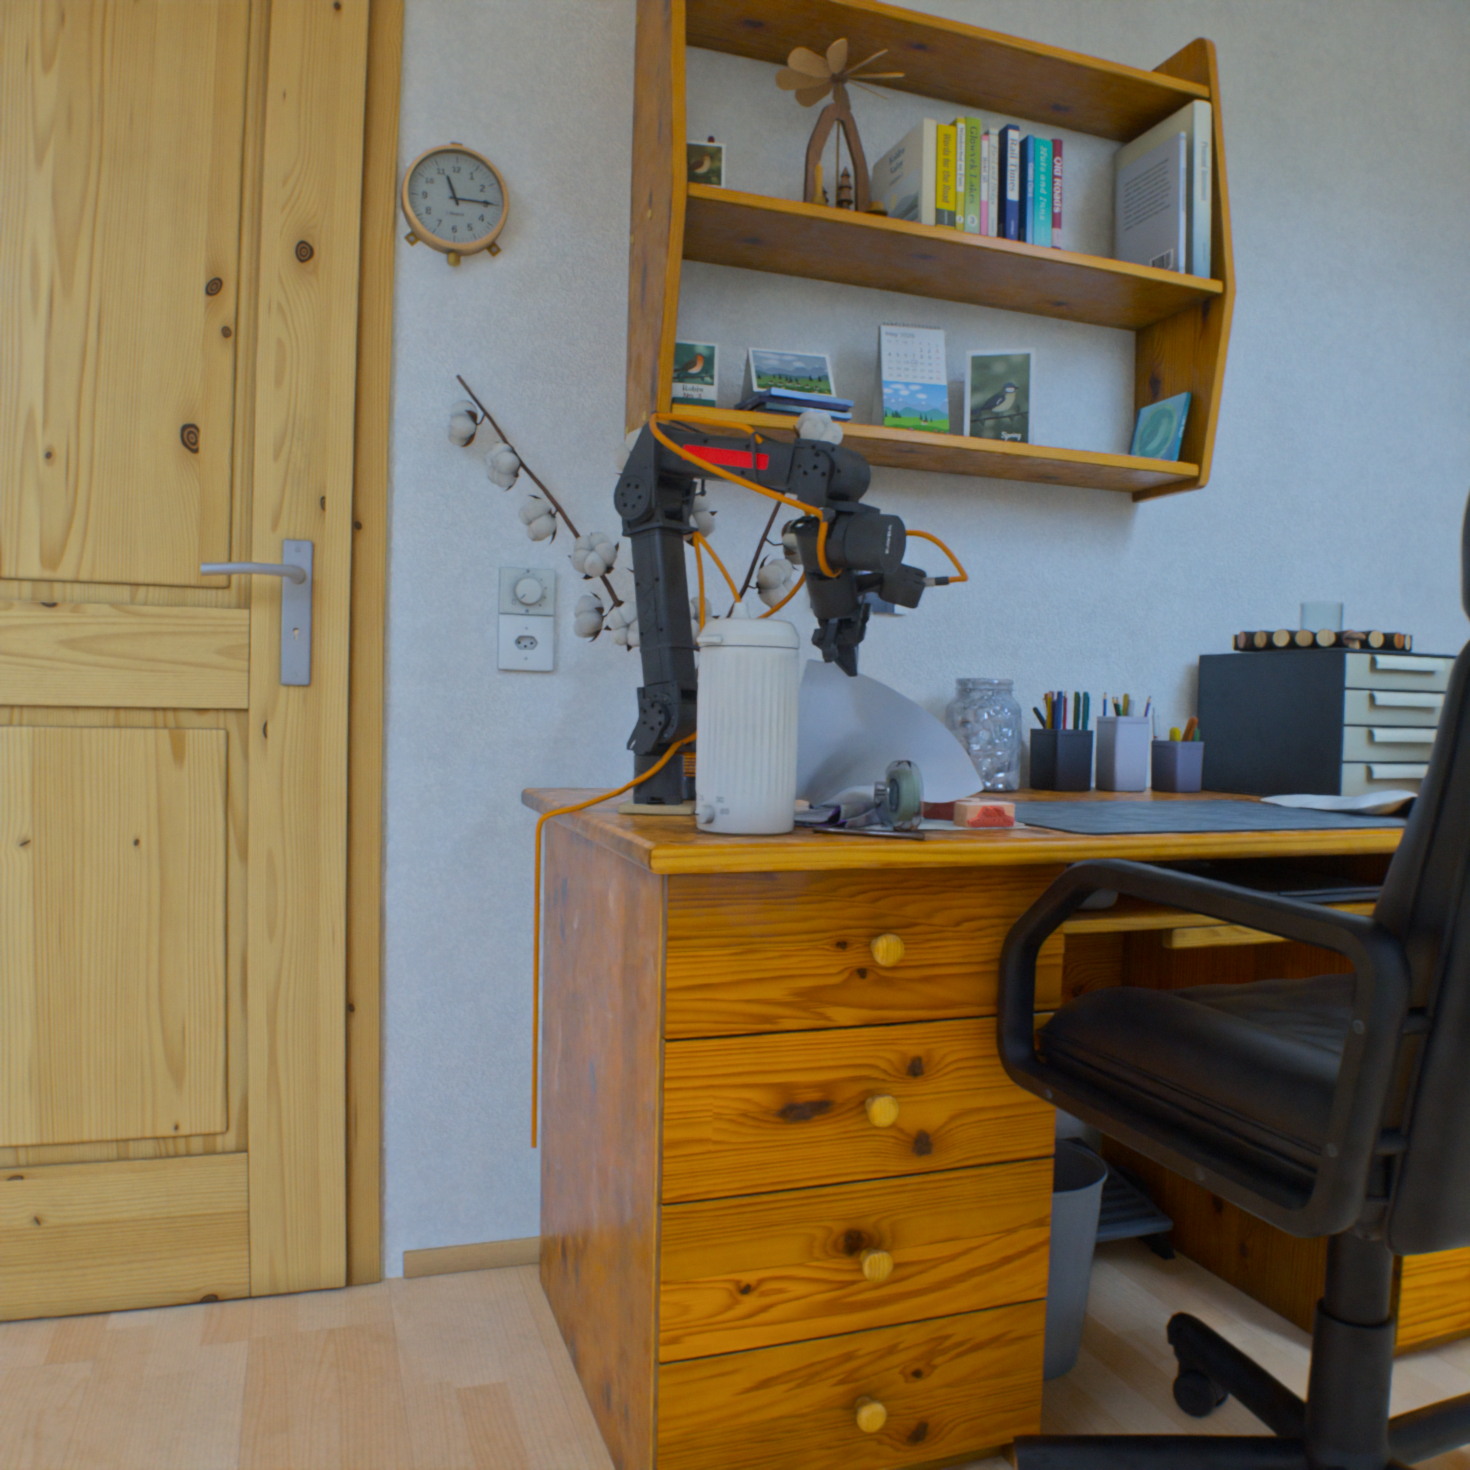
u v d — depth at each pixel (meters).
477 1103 1.818
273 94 1.639
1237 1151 0.979
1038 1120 1.313
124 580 1.605
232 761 1.667
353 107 1.675
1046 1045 1.261
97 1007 1.612
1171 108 2.007
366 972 1.744
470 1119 1.816
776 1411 1.220
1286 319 2.285
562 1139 1.626
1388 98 2.360
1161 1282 1.820
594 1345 1.436
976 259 1.838
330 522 1.689
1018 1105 1.303
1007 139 1.825
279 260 1.651
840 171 1.961
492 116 1.770
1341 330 2.333
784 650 1.207
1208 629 2.244
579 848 1.538
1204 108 1.928
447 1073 1.802
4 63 1.525
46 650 1.573
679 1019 1.169
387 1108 1.774
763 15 1.772
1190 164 1.940
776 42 1.847
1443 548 2.445
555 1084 1.676
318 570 1.686
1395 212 2.374
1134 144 2.077
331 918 1.709
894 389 1.895
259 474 1.655
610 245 1.838
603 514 1.851
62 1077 1.599
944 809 1.408
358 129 1.679
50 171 1.551
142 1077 1.634
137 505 1.606
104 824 1.607
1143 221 2.006
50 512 1.570
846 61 1.899
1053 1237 1.513
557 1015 1.665
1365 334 2.354
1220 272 1.951
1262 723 2.052
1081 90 1.962
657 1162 1.188
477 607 1.792
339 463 1.690
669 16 1.647
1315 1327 1.180
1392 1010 0.814
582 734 1.853
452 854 1.793
